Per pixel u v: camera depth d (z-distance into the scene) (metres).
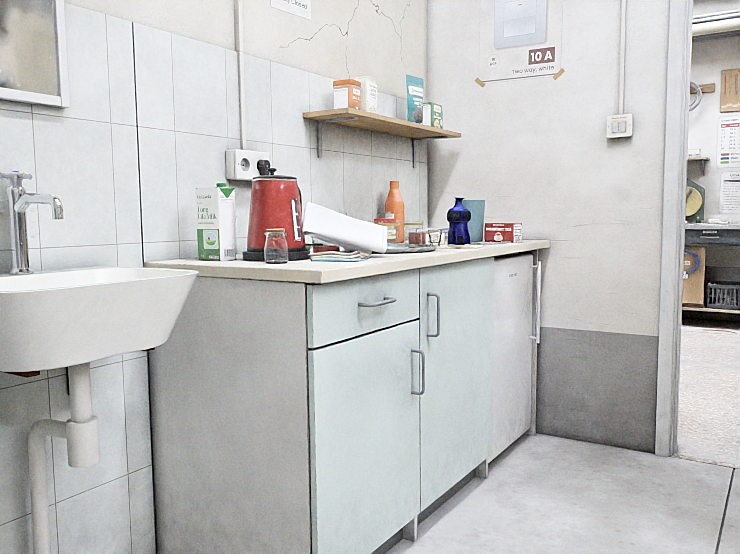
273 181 1.676
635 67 2.521
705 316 5.773
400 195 2.609
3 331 1.089
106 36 1.590
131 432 1.702
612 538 1.937
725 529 1.984
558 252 2.746
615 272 2.628
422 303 1.862
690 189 5.457
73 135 1.528
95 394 1.607
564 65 2.665
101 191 1.597
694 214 5.658
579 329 2.726
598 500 2.193
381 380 1.689
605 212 2.629
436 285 1.932
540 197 2.766
